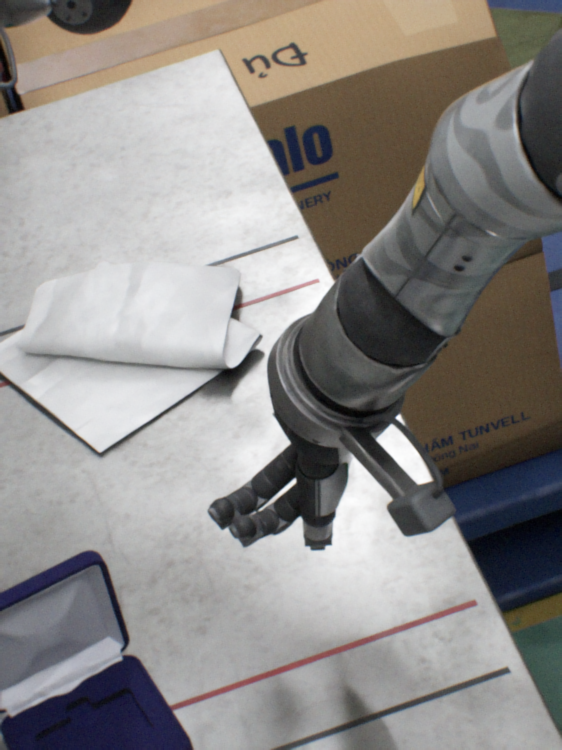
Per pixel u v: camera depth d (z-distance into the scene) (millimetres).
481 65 1791
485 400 2010
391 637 1120
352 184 1822
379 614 1134
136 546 1207
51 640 1096
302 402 977
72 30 1199
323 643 1126
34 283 1411
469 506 2041
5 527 1240
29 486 1262
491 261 839
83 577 1085
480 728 1065
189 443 1264
